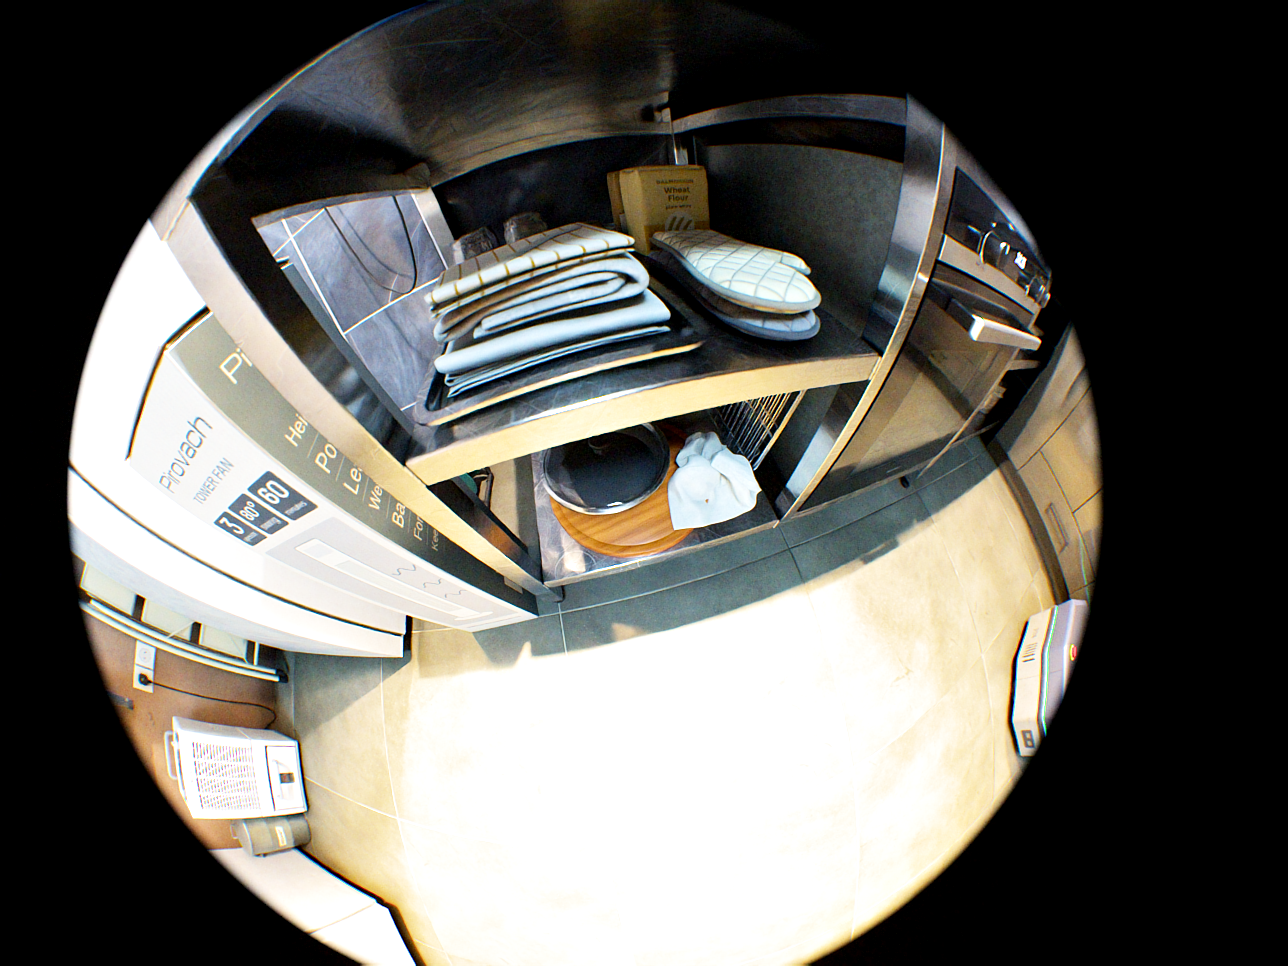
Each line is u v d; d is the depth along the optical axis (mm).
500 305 202
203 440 100
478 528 344
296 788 382
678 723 497
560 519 580
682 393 215
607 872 312
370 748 532
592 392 215
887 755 286
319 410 154
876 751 307
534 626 675
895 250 110
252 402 127
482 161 304
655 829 366
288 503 184
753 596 601
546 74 102
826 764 344
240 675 518
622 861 327
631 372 219
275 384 123
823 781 322
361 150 126
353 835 345
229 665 448
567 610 682
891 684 379
